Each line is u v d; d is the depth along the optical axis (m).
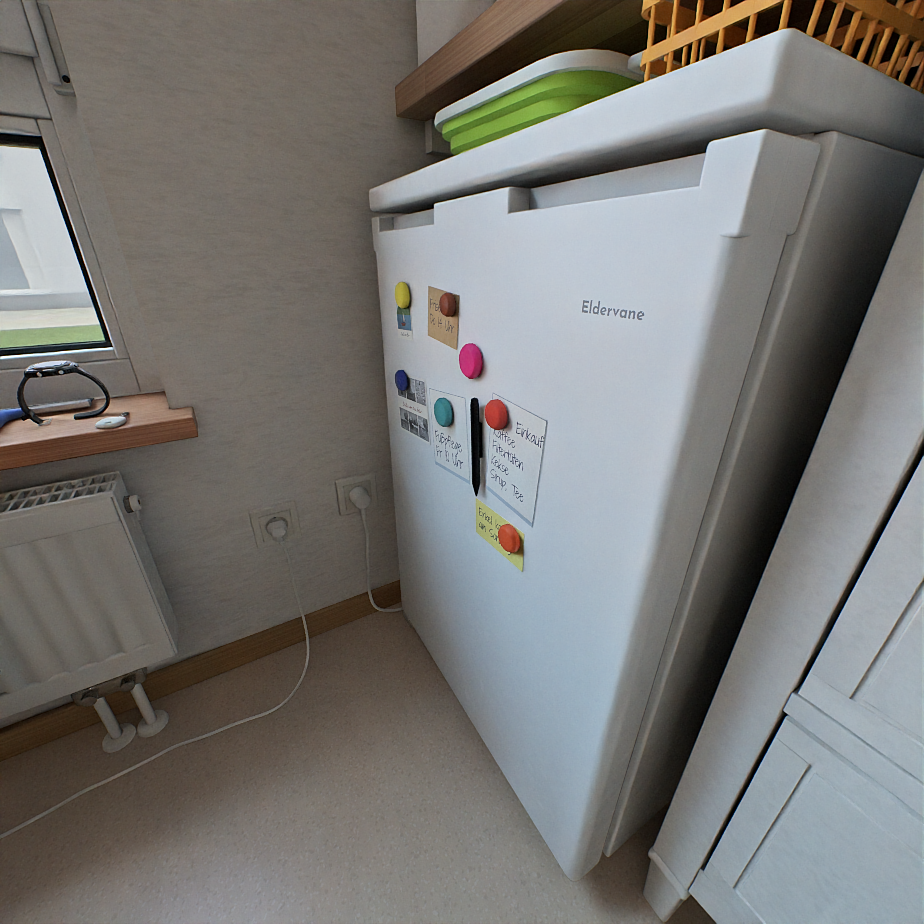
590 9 0.363
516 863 0.572
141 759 0.692
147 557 0.642
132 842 0.593
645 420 0.284
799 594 0.299
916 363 0.225
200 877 0.559
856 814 0.297
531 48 0.431
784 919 0.364
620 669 0.360
